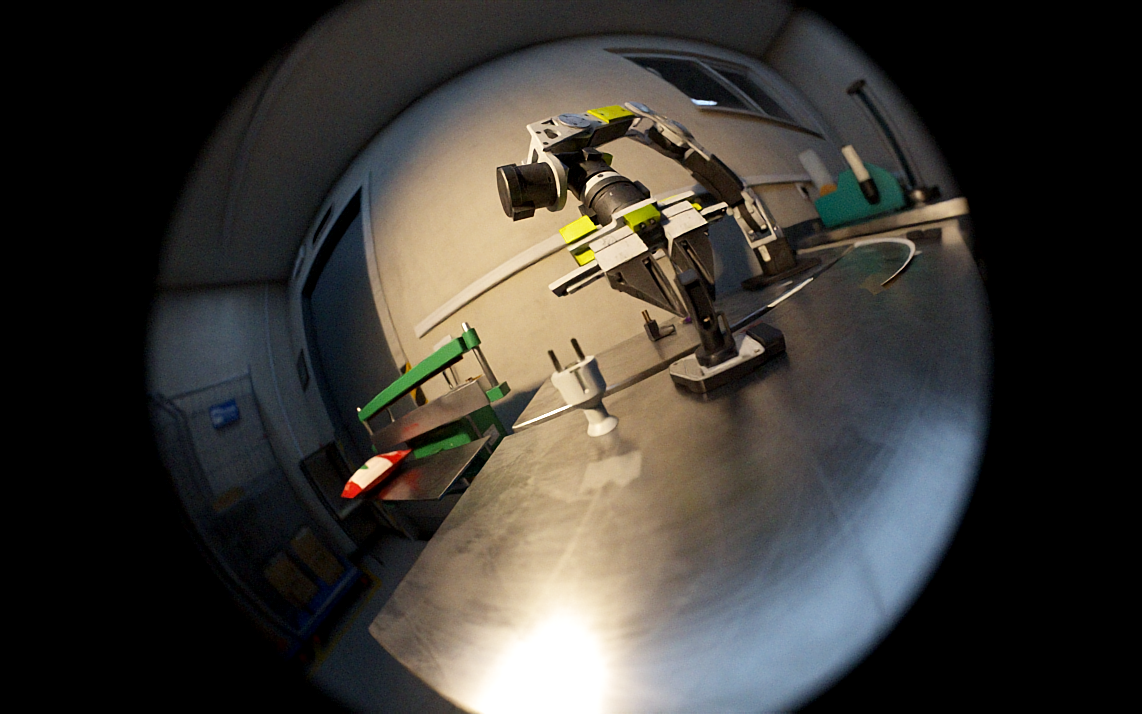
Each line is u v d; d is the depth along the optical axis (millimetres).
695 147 233
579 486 121
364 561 617
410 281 652
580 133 176
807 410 65
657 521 71
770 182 418
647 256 171
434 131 522
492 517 117
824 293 133
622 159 513
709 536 50
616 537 73
